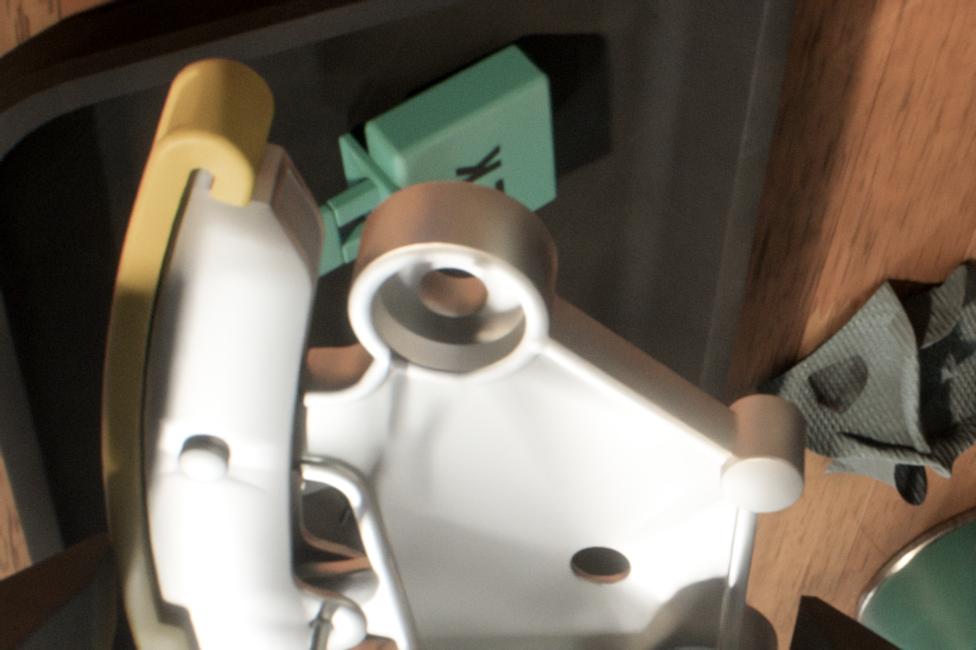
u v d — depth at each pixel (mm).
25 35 340
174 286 168
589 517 195
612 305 476
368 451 188
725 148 420
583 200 442
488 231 170
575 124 422
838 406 545
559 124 420
